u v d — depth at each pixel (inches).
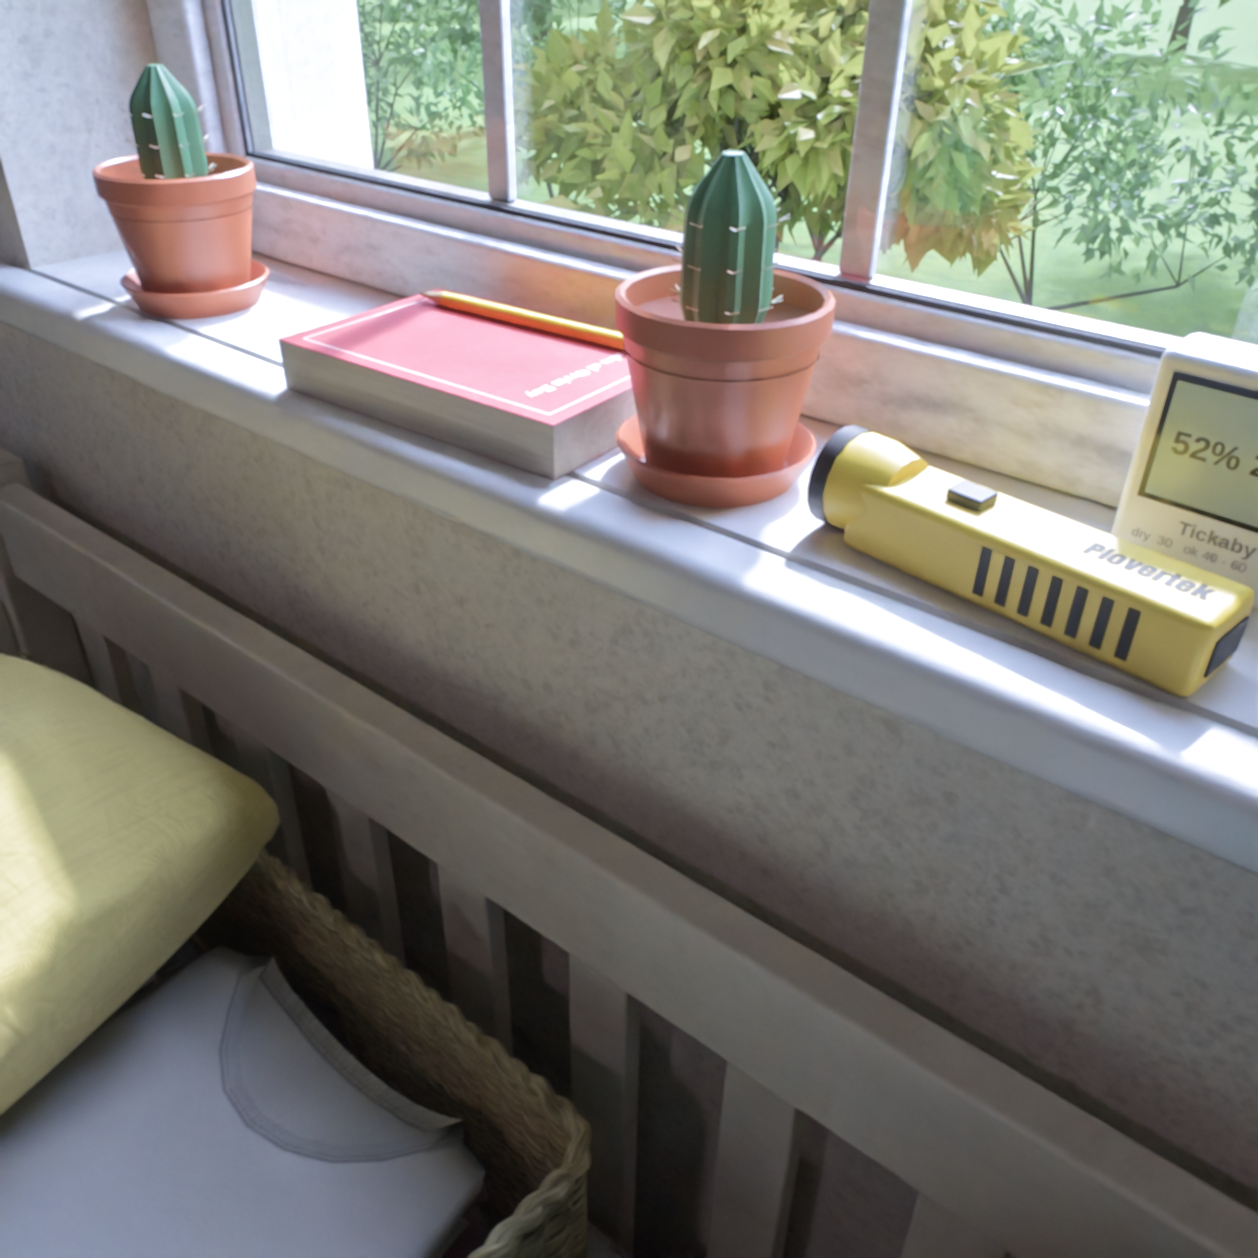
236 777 24.08
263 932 27.91
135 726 24.74
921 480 16.58
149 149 24.89
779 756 19.13
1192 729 13.51
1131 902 15.78
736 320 17.42
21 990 19.49
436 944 31.11
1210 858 14.70
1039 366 18.83
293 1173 20.60
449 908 25.33
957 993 18.77
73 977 20.32
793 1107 19.90
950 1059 17.06
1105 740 13.50
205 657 27.72
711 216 16.60
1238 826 12.78
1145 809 13.46
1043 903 16.80
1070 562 14.55
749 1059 19.80
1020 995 17.88
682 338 16.57
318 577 26.71
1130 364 17.87
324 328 22.59
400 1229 19.80
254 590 29.15
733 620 16.55
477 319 23.23
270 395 22.37
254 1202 20.13
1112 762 13.47
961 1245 18.45
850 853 19.01
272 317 26.39
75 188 29.74
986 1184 17.10
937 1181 17.83
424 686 25.69
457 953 26.05
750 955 18.70
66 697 25.06
